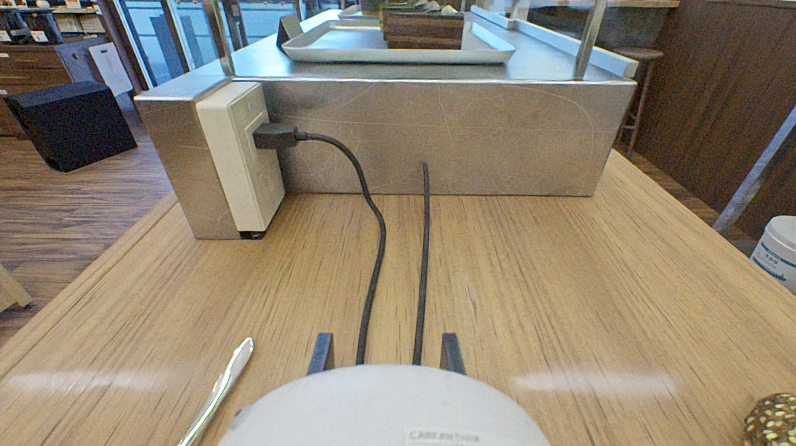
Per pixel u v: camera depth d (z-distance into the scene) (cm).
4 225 180.1
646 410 20.0
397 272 29.1
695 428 19.2
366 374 6.8
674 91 229.5
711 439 18.8
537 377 21.6
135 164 239.5
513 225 34.8
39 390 20.5
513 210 37.1
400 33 39.8
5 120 256.5
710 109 202.6
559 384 21.2
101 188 212.2
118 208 194.4
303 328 24.4
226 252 30.9
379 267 28.9
